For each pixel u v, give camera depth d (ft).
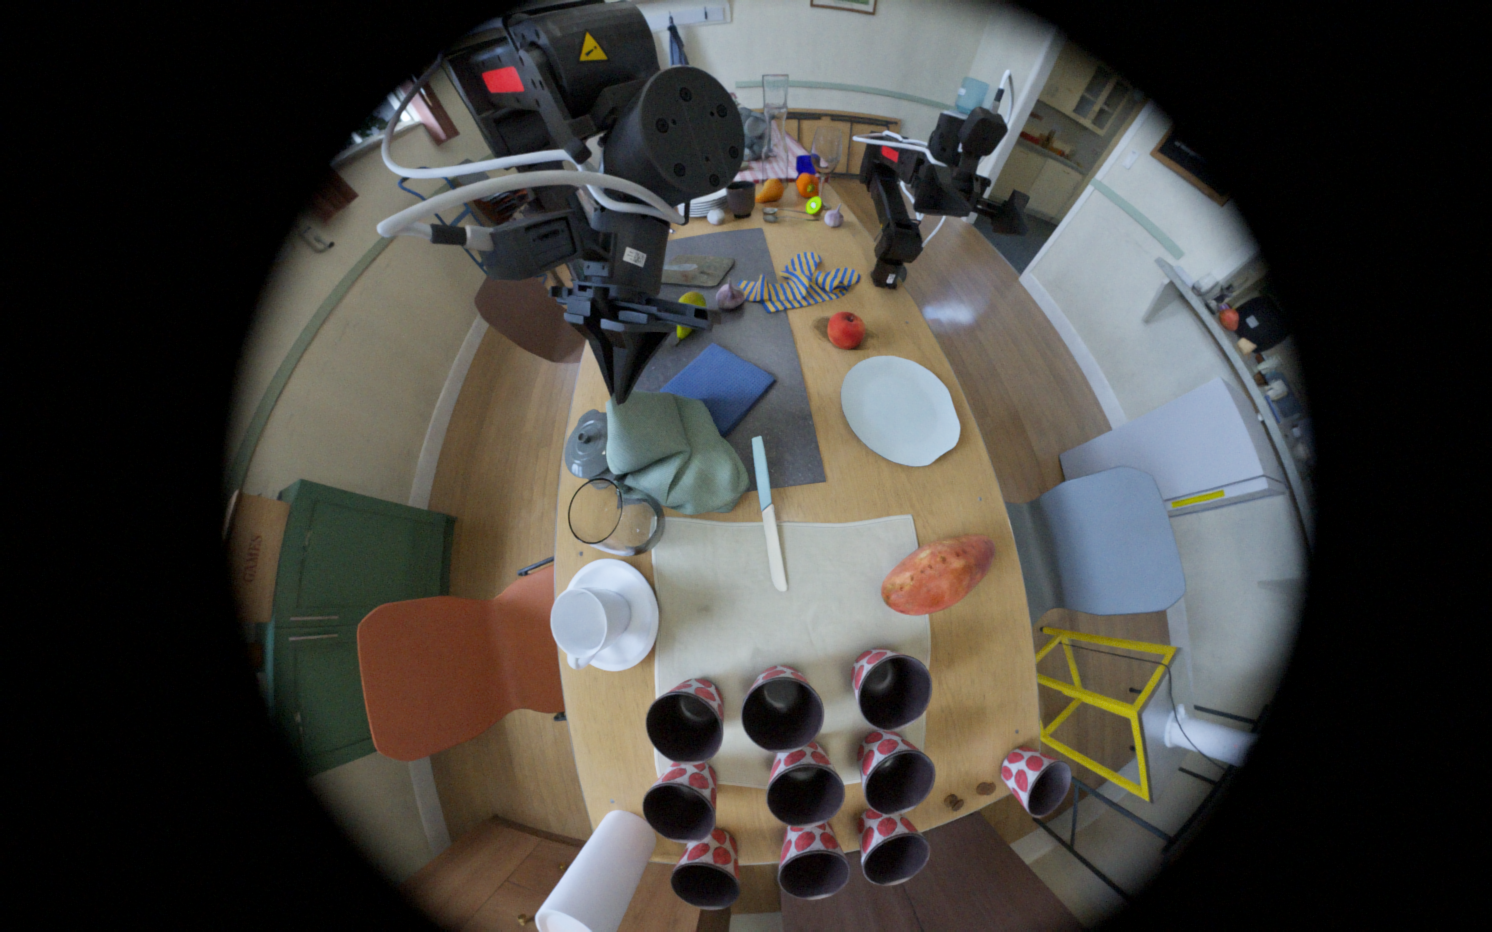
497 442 4.012
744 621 1.063
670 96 0.191
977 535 1.013
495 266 0.274
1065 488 1.719
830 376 1.400
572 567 1.127
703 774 0.785
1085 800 1.973
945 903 1.120
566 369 4.420
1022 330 4.757
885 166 1.248
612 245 0.413
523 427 4.078
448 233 0.179
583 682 0.977
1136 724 1.056
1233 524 1.717
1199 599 2.216
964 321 4.722
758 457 1.210
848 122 5.194
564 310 2.854
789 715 0.904
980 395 4.154
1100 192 2.431
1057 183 5.799
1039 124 4.393
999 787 0.779
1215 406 1.227
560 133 0.247
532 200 0.606
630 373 0.691
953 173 0.650
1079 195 5.840
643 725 0.932
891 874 0.562
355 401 2.213
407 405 3.238
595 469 1.059
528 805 2.265
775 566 1.117
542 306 2.496
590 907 0.348
